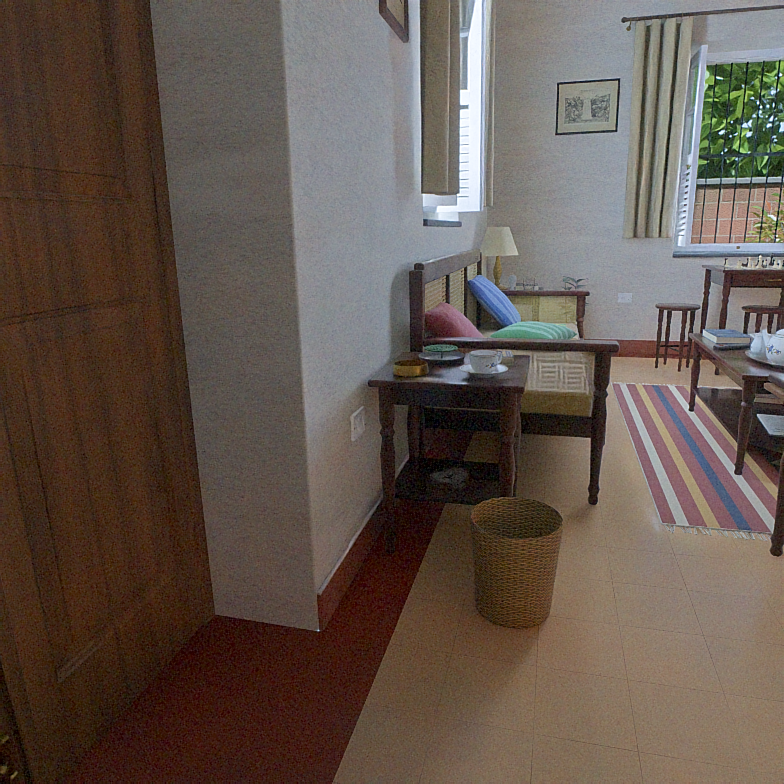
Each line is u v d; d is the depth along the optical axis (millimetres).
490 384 1656
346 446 1687
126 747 1187
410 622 1564
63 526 1083
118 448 1217
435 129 2165
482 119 3245
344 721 1246
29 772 1011
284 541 1493
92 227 1117
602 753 1151
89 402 1133
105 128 1138
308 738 1204
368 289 1822
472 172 3291
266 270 1323
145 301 1284
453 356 2025
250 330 1370
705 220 8092
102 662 1191
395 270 2124
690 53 4129
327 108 1434
